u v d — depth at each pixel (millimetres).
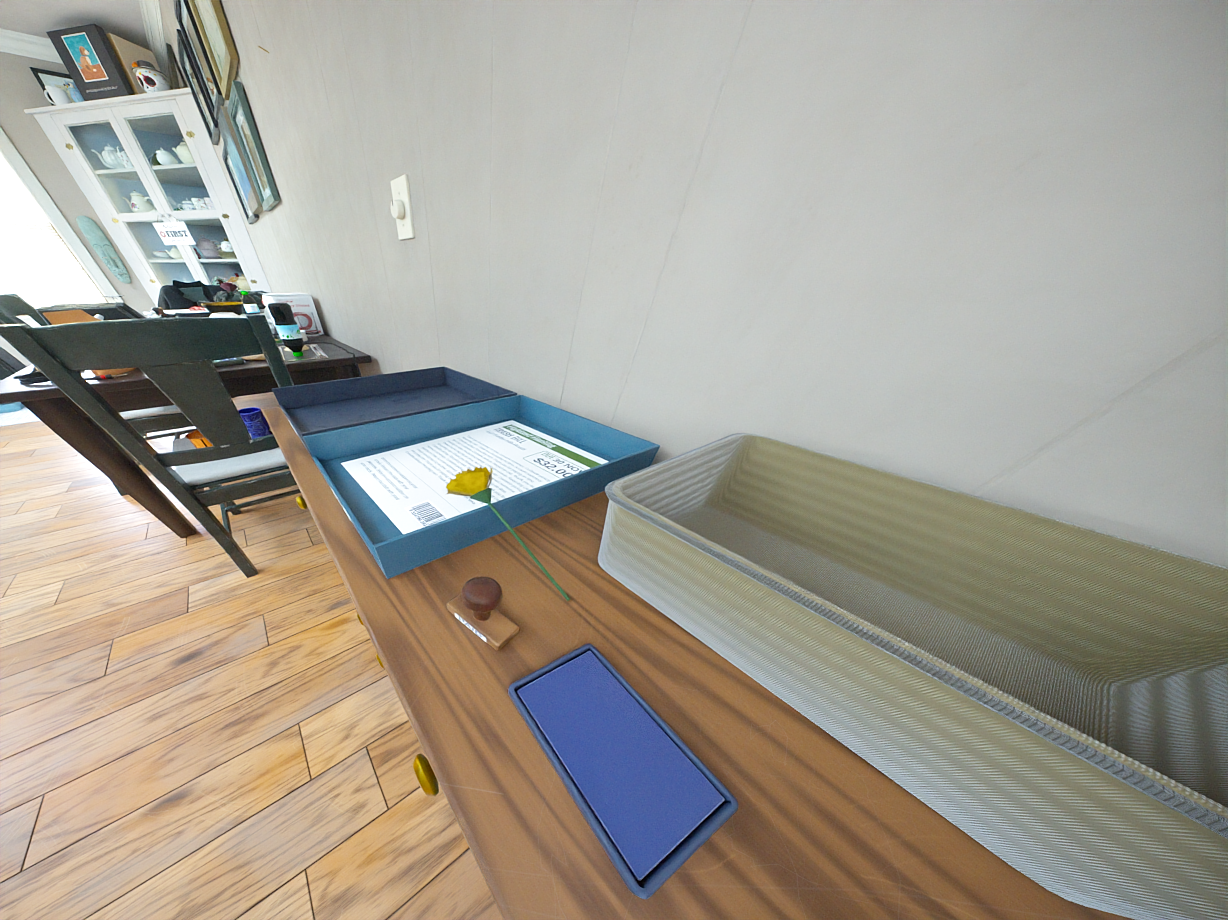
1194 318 166
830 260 252
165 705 787
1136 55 153
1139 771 98
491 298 574
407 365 997
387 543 246
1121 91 158
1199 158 152
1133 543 180
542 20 337
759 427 336
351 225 898
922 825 151
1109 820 107
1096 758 101
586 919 129
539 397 583
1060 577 202
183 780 670
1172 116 153
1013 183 187
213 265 2794
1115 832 108
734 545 302
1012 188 188
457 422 517
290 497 1528
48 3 1636
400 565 271
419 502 360
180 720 760
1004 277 201
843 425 285
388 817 624
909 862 142
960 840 147
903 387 250
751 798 159
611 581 272
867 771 168
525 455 454
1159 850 102
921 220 215
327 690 816
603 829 147
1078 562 195
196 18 1120
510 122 411
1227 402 168
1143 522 198
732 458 318
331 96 708
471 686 202
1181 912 105
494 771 168
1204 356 168
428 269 691
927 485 231
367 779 672
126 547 1245
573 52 327
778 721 186
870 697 150
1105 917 130
